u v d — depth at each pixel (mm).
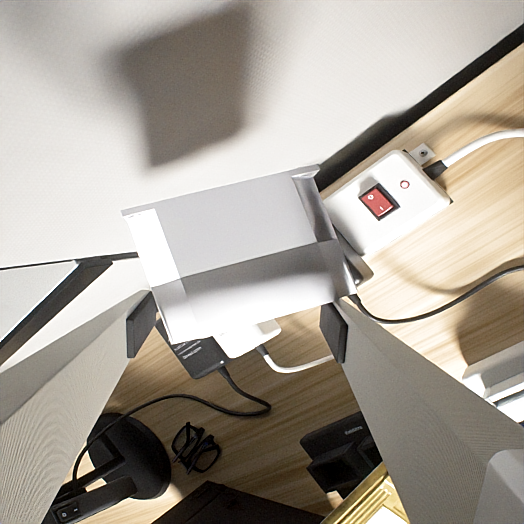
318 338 418
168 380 508
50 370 77
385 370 90
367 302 393
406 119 386
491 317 348
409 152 361
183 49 173
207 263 126
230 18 170
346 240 350
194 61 183
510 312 341
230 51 188
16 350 385
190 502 461
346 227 355
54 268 313
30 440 65
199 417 495
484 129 334
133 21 148
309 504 445
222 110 228
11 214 214
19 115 160
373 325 115
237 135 260
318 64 233
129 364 533
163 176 259
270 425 454
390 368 87
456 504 57
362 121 339
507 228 335
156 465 523
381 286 385
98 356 98
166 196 285
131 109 190
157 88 187
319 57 228
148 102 192
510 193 331
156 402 521
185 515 439
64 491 462
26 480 64
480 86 331
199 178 286
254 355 452
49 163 194
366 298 392
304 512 445
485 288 348
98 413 99
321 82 253
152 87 184
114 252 324
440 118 347
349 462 368
